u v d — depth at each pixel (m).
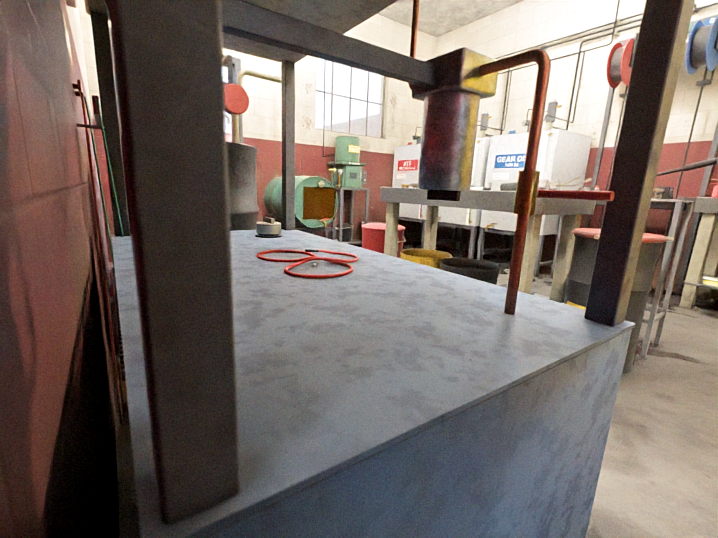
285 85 1.293
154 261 0.157
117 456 1.128
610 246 0.494
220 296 0.177
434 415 0.287
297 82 4.450
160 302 0.162
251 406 0.289
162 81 0.145
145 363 0.186
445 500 0.319
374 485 0.258
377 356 0.384
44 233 0.335
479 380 0.344
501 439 0.356
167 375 0.170
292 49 0.437
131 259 0.794
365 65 0.485
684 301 2.934
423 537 0.310
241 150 1.522
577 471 0.507
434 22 5.051
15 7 0.322
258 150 4.347
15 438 0.189
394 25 5.074
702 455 1.244
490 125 4.918
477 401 0.315
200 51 0.151
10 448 0.180
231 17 0.382
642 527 0.961
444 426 0.294
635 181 0.464
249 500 0.203
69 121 0.767
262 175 4.436
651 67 0.440
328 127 8.352
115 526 0.783
